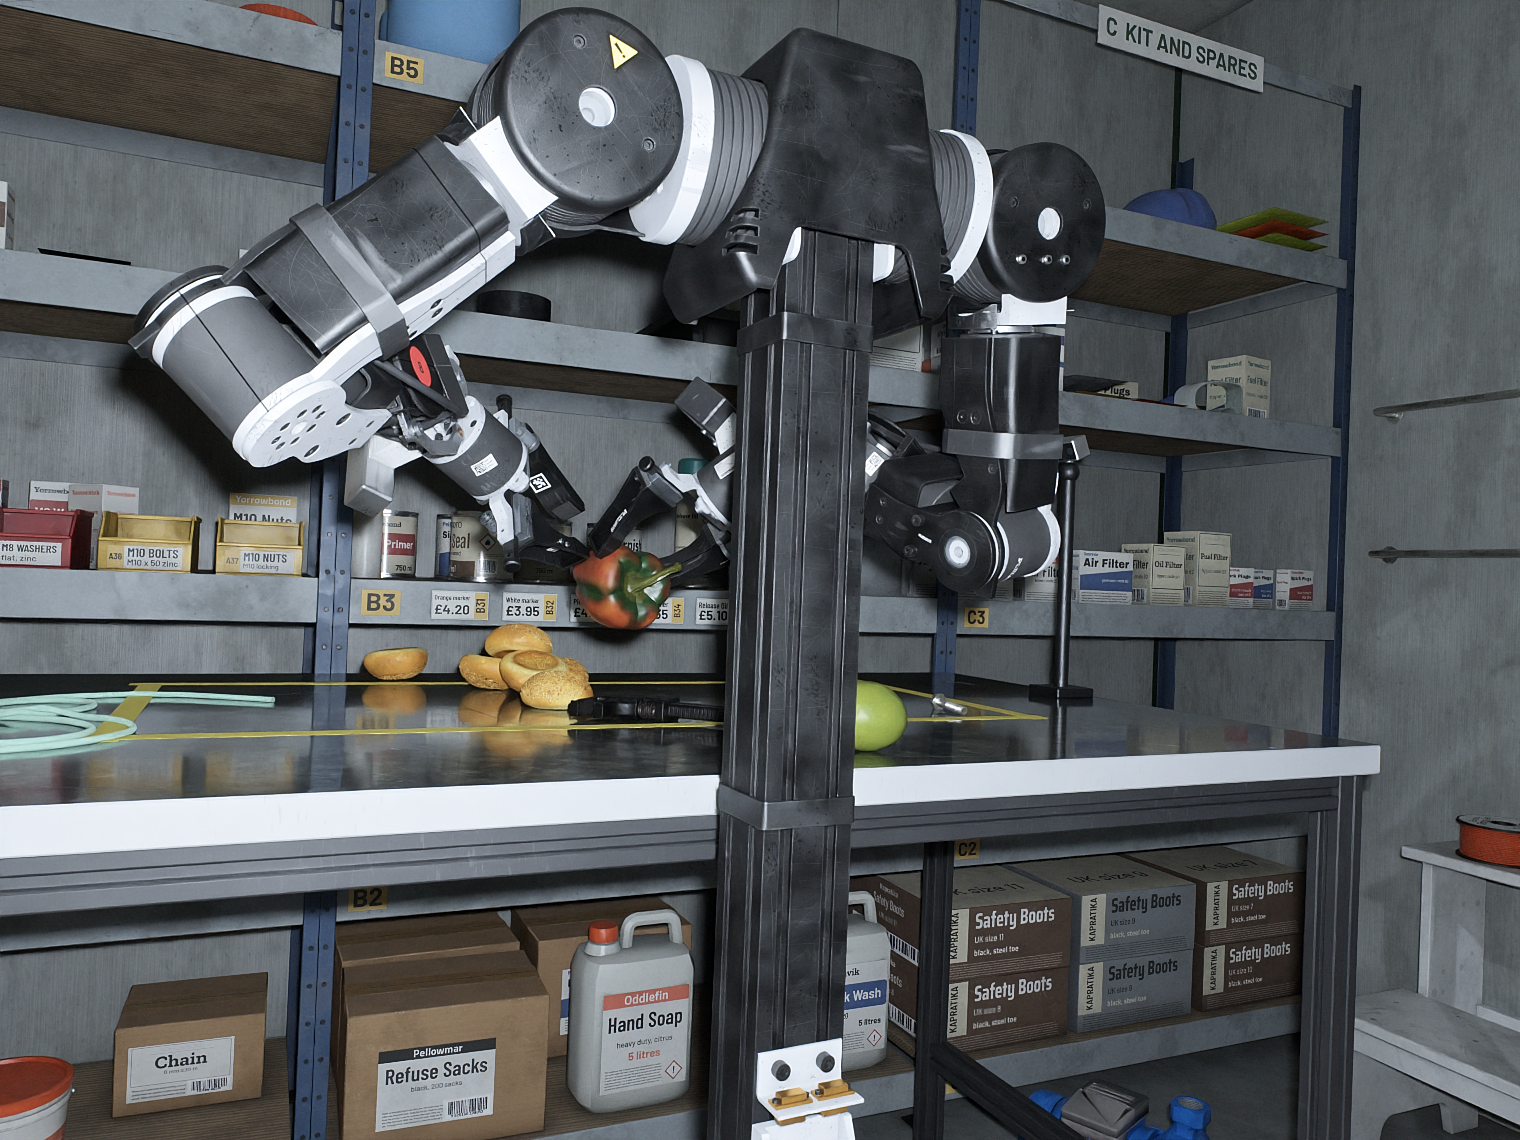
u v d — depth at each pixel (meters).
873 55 0.629
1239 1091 2.020
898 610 1.808
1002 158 0.691
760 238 0.597
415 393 0.652
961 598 1.911
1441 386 2.079
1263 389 2.295
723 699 1.234
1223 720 1.226
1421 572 2.100
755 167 0.601
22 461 1.720
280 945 1.880
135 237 1.782
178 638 1.812
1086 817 0.927
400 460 0.787
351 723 0.941
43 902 0.609
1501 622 1.960
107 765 0.716
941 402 0.772
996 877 2.121
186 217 1.812
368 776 0.714
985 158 0.677
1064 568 1.431
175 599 1.369
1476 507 2.009
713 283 0.625
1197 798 0.992
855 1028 1.821
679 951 1.713
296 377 0.524
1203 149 2.642
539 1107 1.587
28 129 1.704
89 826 0.609
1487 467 1.994
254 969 1.864
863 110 0.627
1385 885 2.141
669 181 0.609
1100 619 1.986
